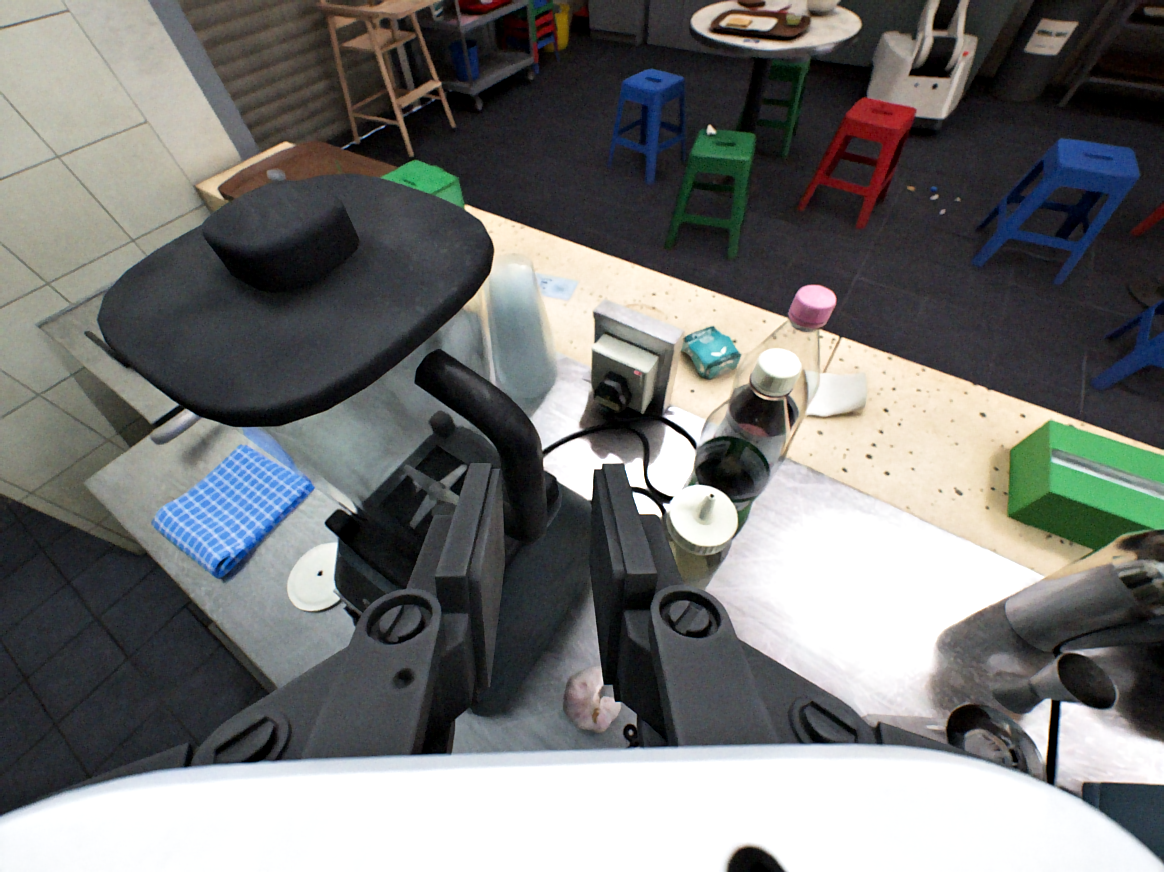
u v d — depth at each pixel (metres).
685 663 0.063
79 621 1.414
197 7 2.344
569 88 3.680
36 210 1.012
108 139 1.055
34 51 0.919
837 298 2.107
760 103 2.354
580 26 4.450
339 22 2.736
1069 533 0.566
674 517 0.403
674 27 3.990
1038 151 2.787
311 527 0.608
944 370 1.834
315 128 3.039
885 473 0.639
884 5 3.149
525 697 0.484
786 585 0.538
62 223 1.052
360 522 0.395
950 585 0.530
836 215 2.490
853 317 2.031
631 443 0.662
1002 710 0.459
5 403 1.103
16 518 1.635
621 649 0.081
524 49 4.192
